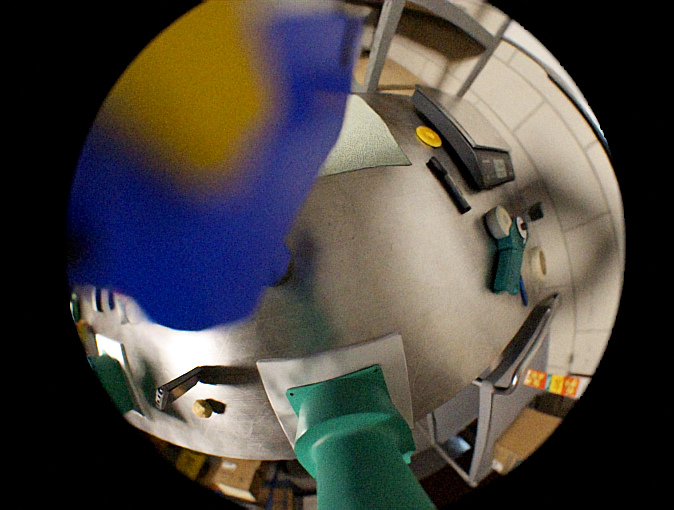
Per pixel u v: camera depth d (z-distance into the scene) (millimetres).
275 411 140
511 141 335
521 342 257
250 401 147
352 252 226
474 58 254
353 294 211
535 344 176
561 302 223
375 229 239
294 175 58
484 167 274
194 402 110
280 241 71
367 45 705
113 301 116
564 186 197
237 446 107
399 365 180
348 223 236
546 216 294
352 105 320
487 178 280
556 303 218
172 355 138
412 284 226
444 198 278
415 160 293
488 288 245
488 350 212
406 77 501
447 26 211
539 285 281
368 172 265
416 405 174
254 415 140
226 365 158
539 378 172
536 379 181
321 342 189
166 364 128
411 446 86
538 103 160
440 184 286
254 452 109
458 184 298
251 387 155
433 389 184
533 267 283
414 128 329
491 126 320
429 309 219
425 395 180
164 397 59
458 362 201
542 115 171
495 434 159
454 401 497
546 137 197
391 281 223
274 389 151
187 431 86
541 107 158
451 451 555
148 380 100
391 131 309
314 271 212
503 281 218
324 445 77
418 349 201
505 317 235
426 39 352
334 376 168
